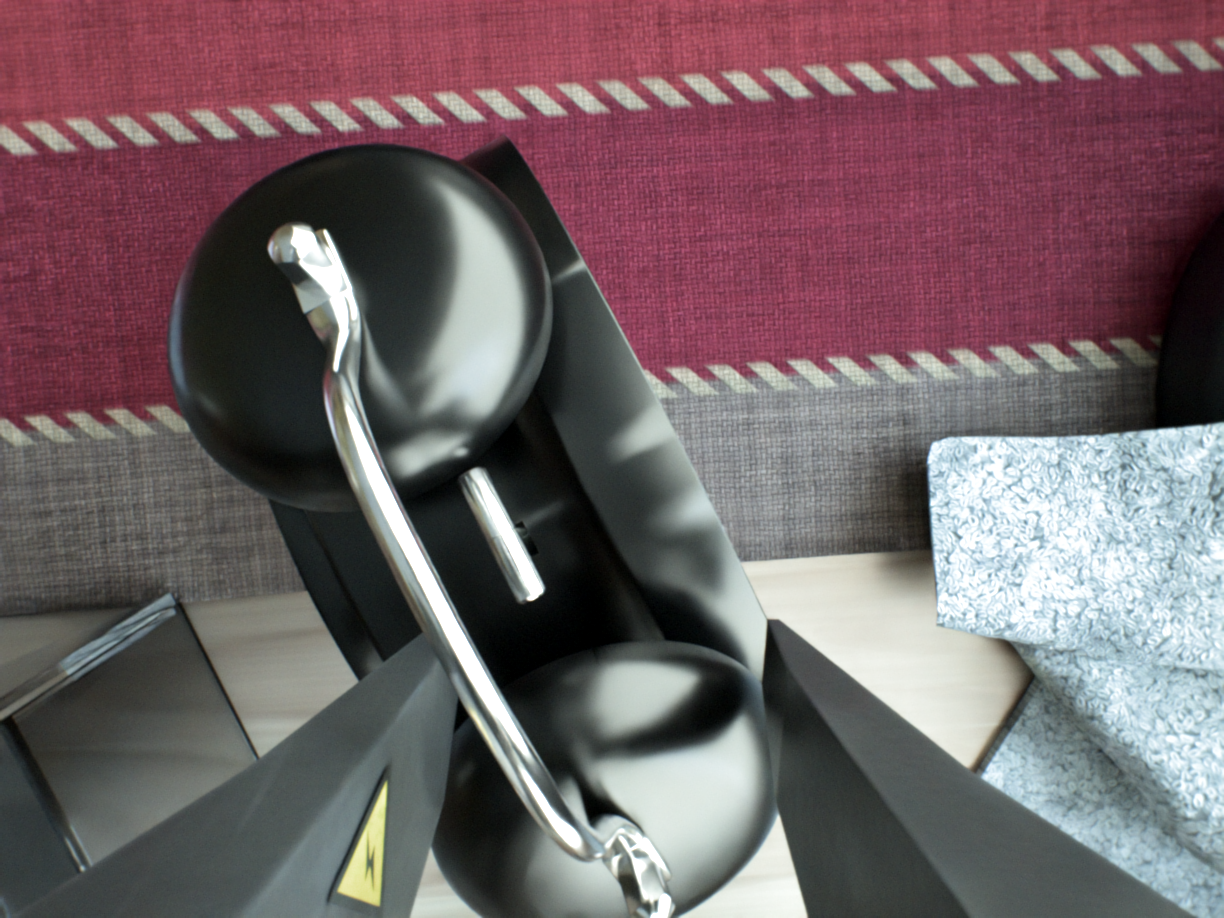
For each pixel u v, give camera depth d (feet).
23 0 0.792
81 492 0.815
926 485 0.817
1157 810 0.762
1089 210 0.805
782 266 0.807
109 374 0.812
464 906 0.847
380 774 0.308
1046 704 0.822
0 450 0.814
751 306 0.809
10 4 0.793
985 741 0.838
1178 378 0.775
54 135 0.799
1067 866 0.247
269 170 0.802
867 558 0.827
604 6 0.793
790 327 0.810
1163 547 0.723
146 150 0.800
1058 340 0.811
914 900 0.258
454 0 0.793
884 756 0.298
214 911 0.228
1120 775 0.827
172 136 0.800
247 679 0.833
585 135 0.800
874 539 0.820
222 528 0.816
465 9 0.793
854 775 0.295
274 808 0.269
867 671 0.834
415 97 0.798
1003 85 0.798
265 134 0.800
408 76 0.797
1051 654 0.764
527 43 0.795
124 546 0.815
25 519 0.817
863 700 0.334
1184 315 0.777
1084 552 0.734
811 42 0.796
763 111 0.799
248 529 0.816
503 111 0.799
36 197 0.803
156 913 0.227
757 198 0.804
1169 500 0.729
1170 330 0.790
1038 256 0.807
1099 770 0.826
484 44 0.795
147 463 0.814
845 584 0.829
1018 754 0.826
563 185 0.803
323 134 0.800
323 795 0.275
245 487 0.815
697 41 0.795
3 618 0.829
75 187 0.802
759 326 0.810
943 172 0.803
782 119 0.800
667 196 0.804
